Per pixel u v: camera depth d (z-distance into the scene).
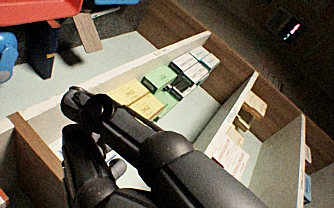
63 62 0.676
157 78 0.583
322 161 0.815
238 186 0.053
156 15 0.927
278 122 0.849
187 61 0.704
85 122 0.076
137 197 0.056
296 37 1.986
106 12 0.715
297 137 0.676
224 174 0.055
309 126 0.790
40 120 0.314
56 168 0.265
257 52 1.801
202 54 0.810
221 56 0.860
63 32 0.644
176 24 0.899
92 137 0.094
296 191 0.477
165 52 0.573
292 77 1.873
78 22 0.589
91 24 0.628
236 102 0.587
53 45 0.524
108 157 0.445
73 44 0.725
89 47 0.609
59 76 0.633
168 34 0.937
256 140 0.915
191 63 0.708
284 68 1.922
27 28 0.525
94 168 0.069
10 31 0.457
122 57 0.836
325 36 1.934
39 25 0.503
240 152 0.543
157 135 0.065
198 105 0.872
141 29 0.995
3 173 0.330
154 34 0.972
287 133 0.767
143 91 0.515
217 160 0.479
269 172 0.663
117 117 0.074
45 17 0.479
